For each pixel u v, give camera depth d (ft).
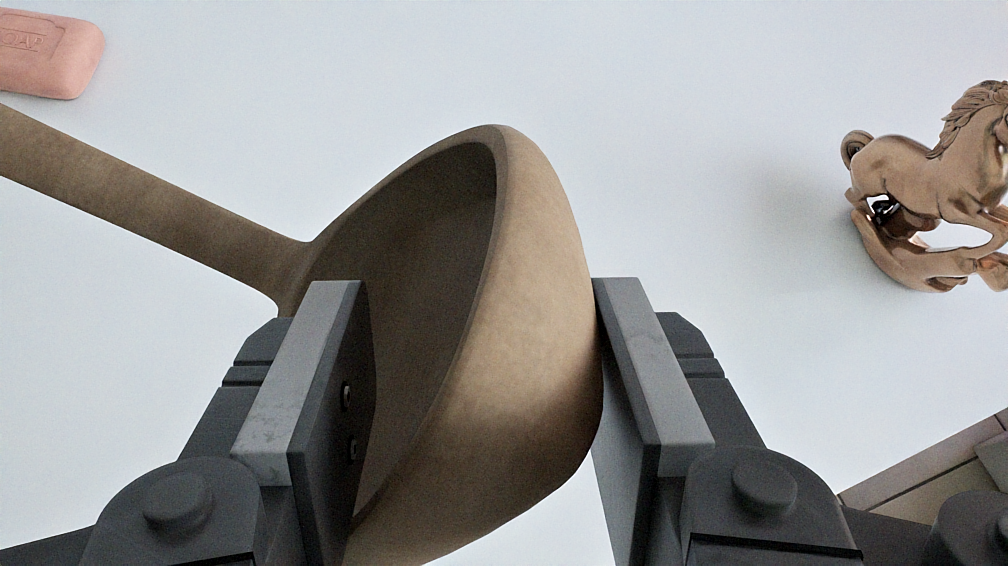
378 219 0.457
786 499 0.171
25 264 1.415
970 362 1.408
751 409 1.353
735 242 1.494
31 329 1.362
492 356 0.223
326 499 0.226
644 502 0.213
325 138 1.559
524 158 0.301
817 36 1.728
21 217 1.456
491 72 1.647
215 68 1.622
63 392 1.317
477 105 1.609
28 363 1.336
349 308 0.274
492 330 0.227
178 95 1.589
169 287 1.407
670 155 1.575
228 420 0.231
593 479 1.290
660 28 1.719
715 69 1.675
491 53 1.669
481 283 0.242
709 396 0.244
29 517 1.229
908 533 0.189
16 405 1.304
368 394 0.310
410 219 0.448
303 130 1.565
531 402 0.228
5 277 1.402
